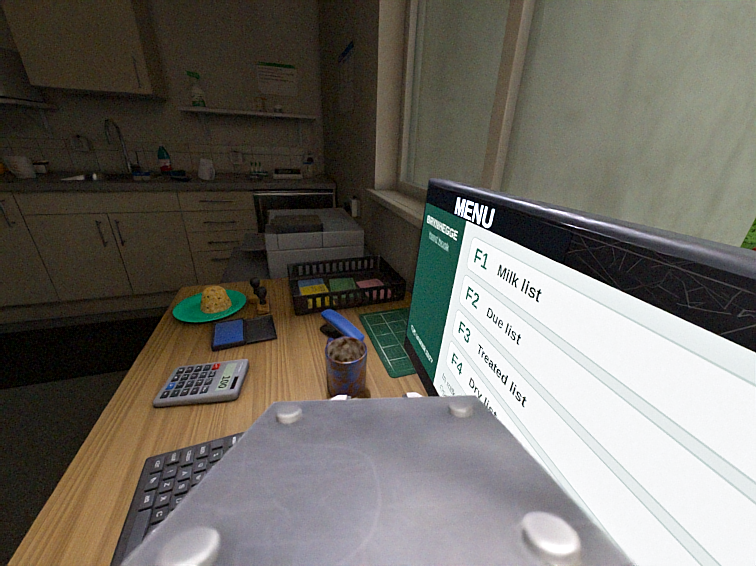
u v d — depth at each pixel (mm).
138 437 496
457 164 2071
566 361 215
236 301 898
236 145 2466
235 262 1276
